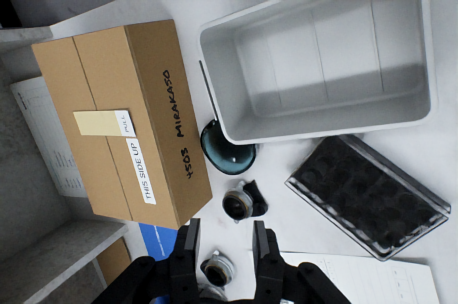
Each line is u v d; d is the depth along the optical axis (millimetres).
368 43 295
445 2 263
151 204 412
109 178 433
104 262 677
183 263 181
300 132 300
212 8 357
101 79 368
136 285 165
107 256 662
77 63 377
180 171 403
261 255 195
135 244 609
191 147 420
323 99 333
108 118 386
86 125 411
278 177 399
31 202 615
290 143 374
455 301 353
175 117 391
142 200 418
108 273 687
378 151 330
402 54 286
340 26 301
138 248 609
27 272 523
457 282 344
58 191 642
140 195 416
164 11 388
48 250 573
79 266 520
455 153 299
